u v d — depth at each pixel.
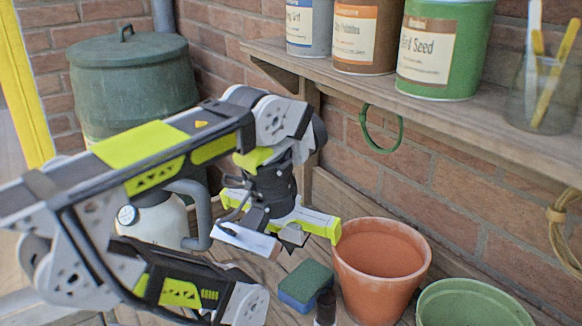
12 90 1.636
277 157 0.493
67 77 1.453
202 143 0.374
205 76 1.462
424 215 0.749
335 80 0.571
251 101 0.449
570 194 0.444
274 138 0.463
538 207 0.563
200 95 1.556
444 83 0.470
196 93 1.360
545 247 0.569
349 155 0.885
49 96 1.445
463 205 0.668
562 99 0.470
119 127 1.199
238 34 1.167
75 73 1.184
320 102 0.925
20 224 0.300
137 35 1.306
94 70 1.147
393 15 0.544
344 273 0.620
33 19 1.327
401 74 0.503
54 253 0.322
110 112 1.185
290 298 0.706
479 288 0.594
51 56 1.399
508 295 0.567
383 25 0.545
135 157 0.361
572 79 0.455
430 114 0.451
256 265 0.810
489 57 0.532
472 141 0.416
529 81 0.410
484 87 0.526
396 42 0.568
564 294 0.562
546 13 0.488
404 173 0.760
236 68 1.235
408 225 0.756
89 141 1.278
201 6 1.330
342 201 0.889
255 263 0.815
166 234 0.679
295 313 0.706
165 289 0.420
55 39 1.386
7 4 1.434
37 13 1.327
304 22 0.646
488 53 0.531
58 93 1.459
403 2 0.548
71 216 0.307
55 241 0.320
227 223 0.519
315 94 0.875
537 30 0.357
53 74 1.426
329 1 0.631
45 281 0.328
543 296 0.591
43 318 1.793
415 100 0.486
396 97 0.496
